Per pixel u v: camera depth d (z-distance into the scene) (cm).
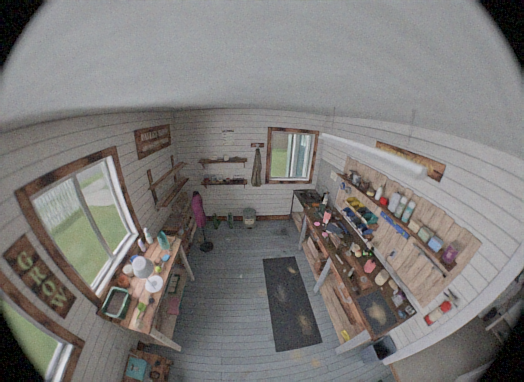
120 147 122.0
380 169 153.3
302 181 328.3
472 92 13.7
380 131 147.0
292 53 30.9
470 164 52.8
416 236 90.3
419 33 9.7
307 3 12.3
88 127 77.1
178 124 251.8
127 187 137.3
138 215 156.5
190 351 116.0
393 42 15.0
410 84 29.1
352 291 116.9
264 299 191.4
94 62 17.6
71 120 59.0
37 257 31.5
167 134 226.7
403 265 110.5
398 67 22.8
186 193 302.4
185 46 24.9
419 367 64.3
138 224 152.8
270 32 21.6
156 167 201.9
